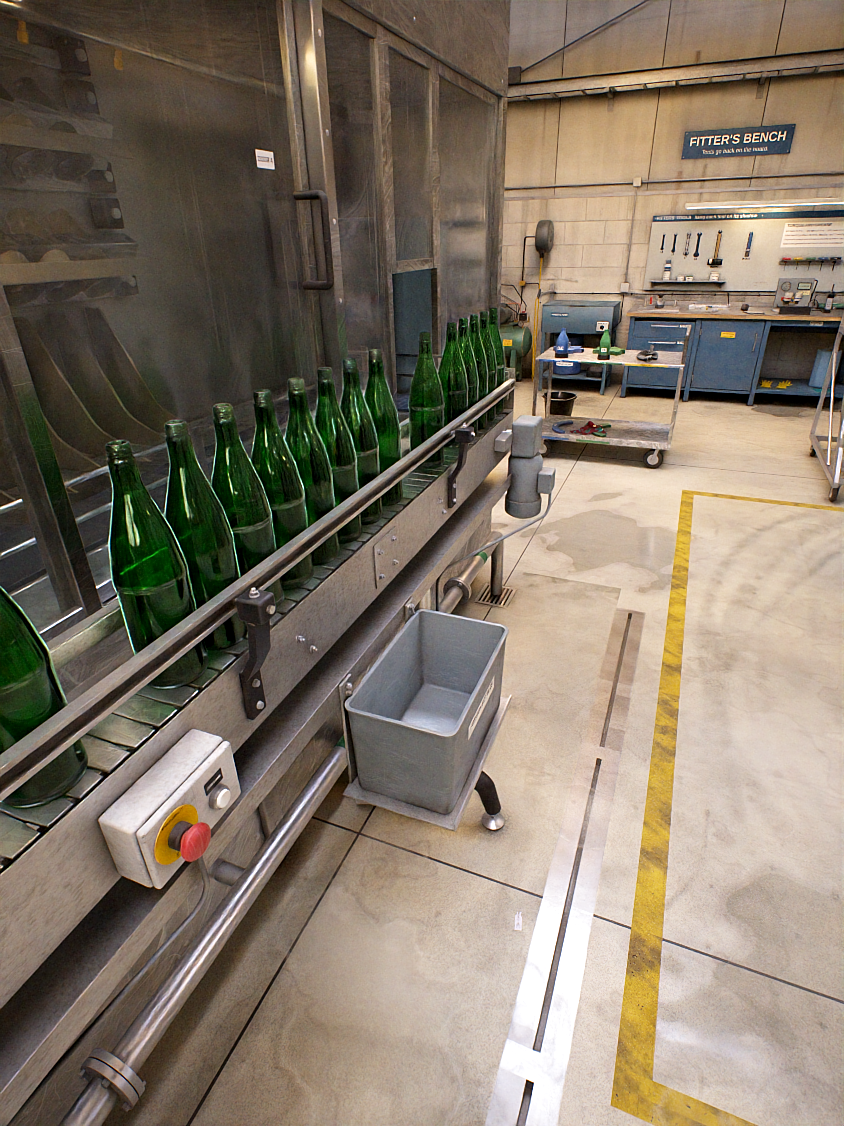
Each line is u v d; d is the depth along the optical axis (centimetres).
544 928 166.9
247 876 139.4
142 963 123.8
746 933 164.6
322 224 135.5
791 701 244.9
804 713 238.7
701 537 376.9
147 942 71.6
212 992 154.3
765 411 632.9
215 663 83.9
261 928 168.4
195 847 66.8
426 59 178.0
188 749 74.4
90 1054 108.8
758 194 630.7
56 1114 109.1
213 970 159.0
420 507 139.3
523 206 715.6
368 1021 147.9
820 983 153.4
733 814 198.2
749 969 156.6
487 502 178.1
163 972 130.5
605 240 699.6
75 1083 112.1
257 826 156.0
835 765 215.4
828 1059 139.4
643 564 347.8
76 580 96.4
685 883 177.6
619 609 306.9
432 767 105.5
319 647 105.9
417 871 182.6
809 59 549.5
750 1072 137.5
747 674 260.3
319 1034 145.7
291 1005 151.4
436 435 142.5
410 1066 139.8
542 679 260.0
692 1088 135.2
